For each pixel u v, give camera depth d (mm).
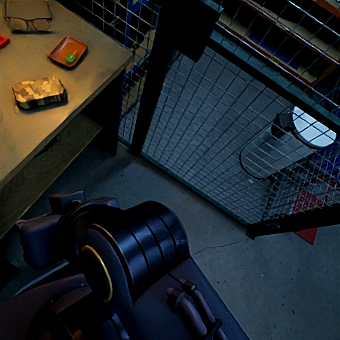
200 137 1865
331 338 1554
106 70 772
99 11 1194
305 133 1319
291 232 1763
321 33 2020
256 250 1644
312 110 714
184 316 142
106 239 155
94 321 245
